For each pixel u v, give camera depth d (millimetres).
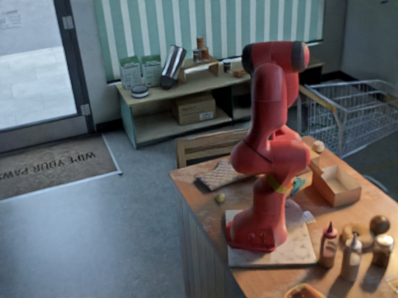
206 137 2606
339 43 4872
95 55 4007
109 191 3542
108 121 4338
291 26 4532
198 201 1902
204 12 4146
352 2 4594
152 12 3979
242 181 2003
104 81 4147
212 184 1951
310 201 1855
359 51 4669
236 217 1666
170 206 3335
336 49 4895
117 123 4381
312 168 1781
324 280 1502
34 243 3088
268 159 1458
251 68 1490
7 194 3586
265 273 1544
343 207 1810
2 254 3016
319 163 2083
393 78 4313
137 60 4017
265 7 4337
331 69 4997
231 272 1558
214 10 4171
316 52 4821
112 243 3039
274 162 1459
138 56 4118
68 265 2892
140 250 2965
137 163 3858
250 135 1468
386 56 4331
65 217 3304
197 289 2213
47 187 3632
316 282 1497
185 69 4030
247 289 1491
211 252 1818
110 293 2676
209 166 2120
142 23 3992
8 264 2934
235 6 4225
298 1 4431
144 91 3870
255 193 1558
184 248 2271
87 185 3630
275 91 1407
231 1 4188
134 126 4265
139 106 4368
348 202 1825
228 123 4310
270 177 1522
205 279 2018
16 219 3320
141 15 3956
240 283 1514
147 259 2892
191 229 2039
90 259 2925
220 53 4395
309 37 4667
